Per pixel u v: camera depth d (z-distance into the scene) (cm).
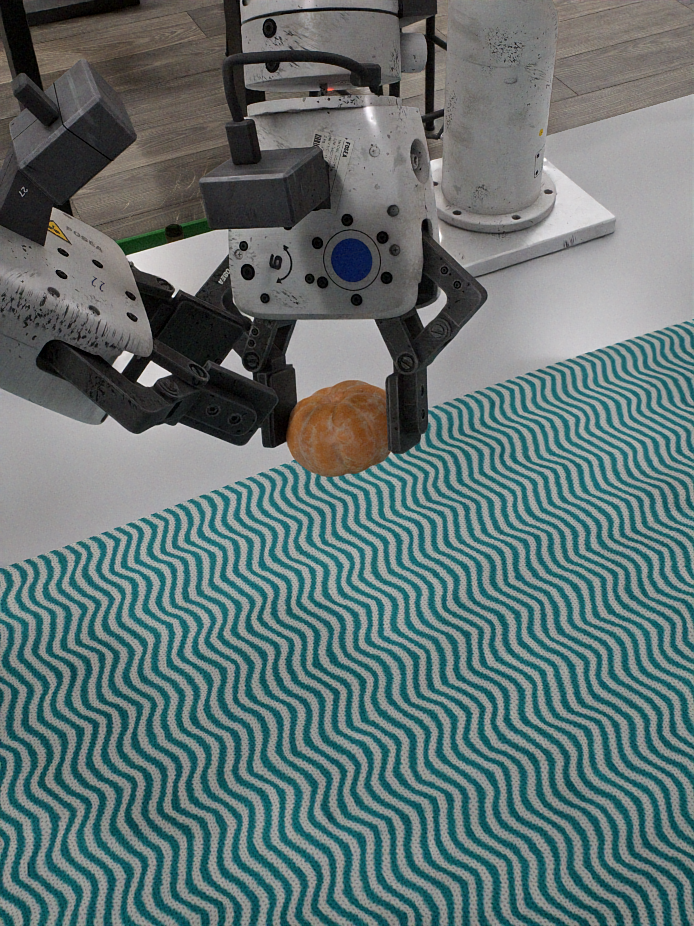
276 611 75.1
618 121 120.7
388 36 51.0
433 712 69.3
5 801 65.8
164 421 46.9
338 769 66.7
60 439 87.6
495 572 77.0
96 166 42.6
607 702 69.5
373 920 60.3
